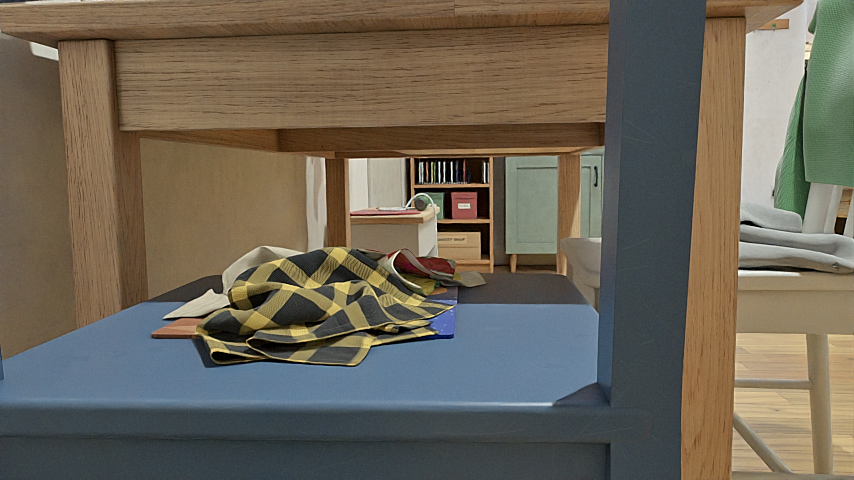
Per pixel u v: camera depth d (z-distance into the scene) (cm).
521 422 31.7
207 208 113.5
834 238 76.0
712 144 60.7
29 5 62.0
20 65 68.3
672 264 30.1
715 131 60.6
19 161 68.1
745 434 89.5
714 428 63.3
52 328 73.1
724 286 61.9
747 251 74.4
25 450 34.5
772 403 158.5
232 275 57.0
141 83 66.5
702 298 62.2
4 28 62.4
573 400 32.1
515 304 56.3
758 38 385.6
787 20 381.6
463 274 66.5
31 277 69.8
